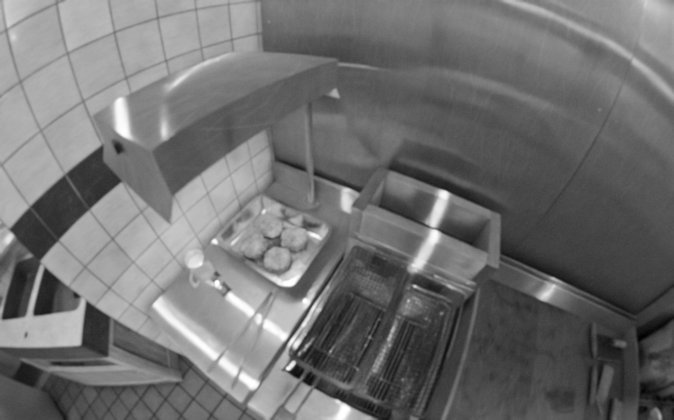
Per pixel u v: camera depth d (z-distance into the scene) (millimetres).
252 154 856
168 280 666
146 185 245
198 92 279
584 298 565
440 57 465
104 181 386
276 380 510
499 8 322
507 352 541
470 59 433
